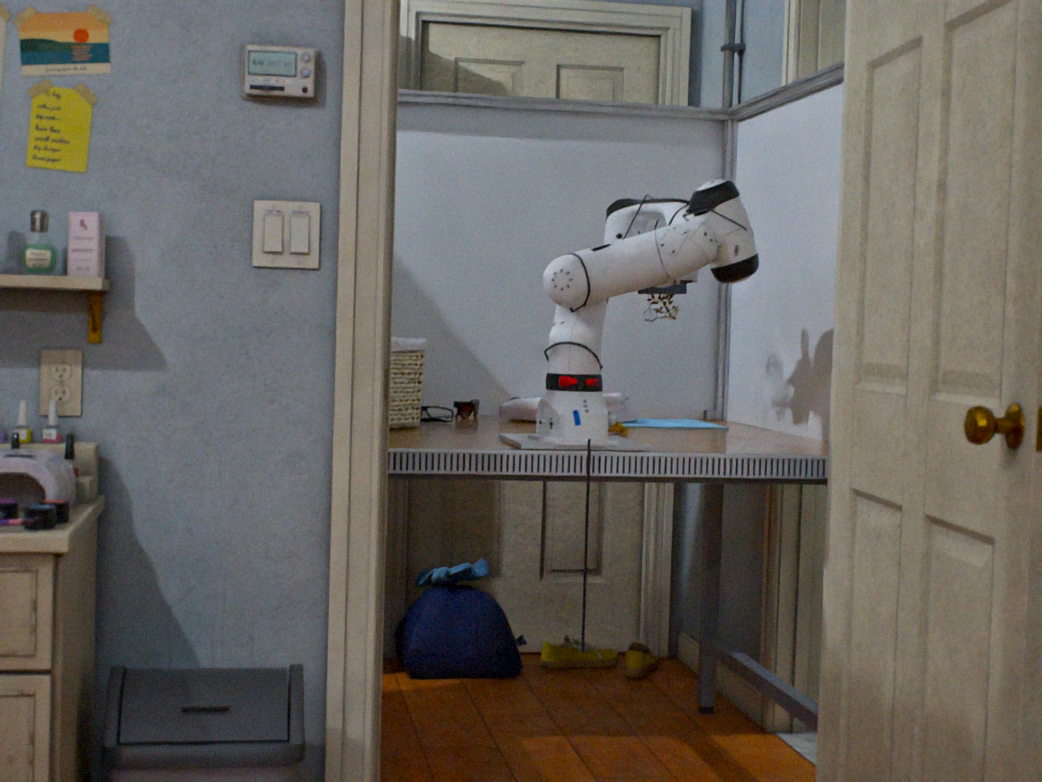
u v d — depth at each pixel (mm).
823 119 3664
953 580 2298
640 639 5073
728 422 4247
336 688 2757
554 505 5025
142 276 2686
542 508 5019
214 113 2693
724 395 4329
